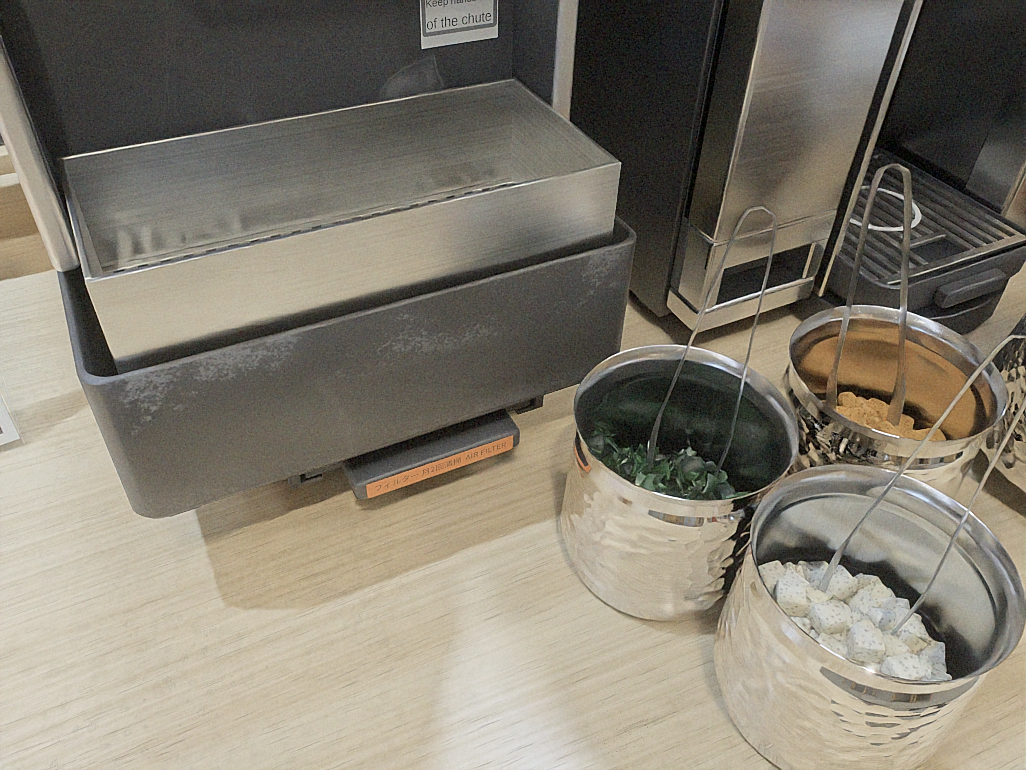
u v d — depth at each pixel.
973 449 0.430
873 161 0.726
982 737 0.407
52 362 0.591
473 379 0.441
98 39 0.384
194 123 0.426
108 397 0.349
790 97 0.487
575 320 0.449
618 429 0.490
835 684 0.333
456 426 0.490
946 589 0.397
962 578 0.385
